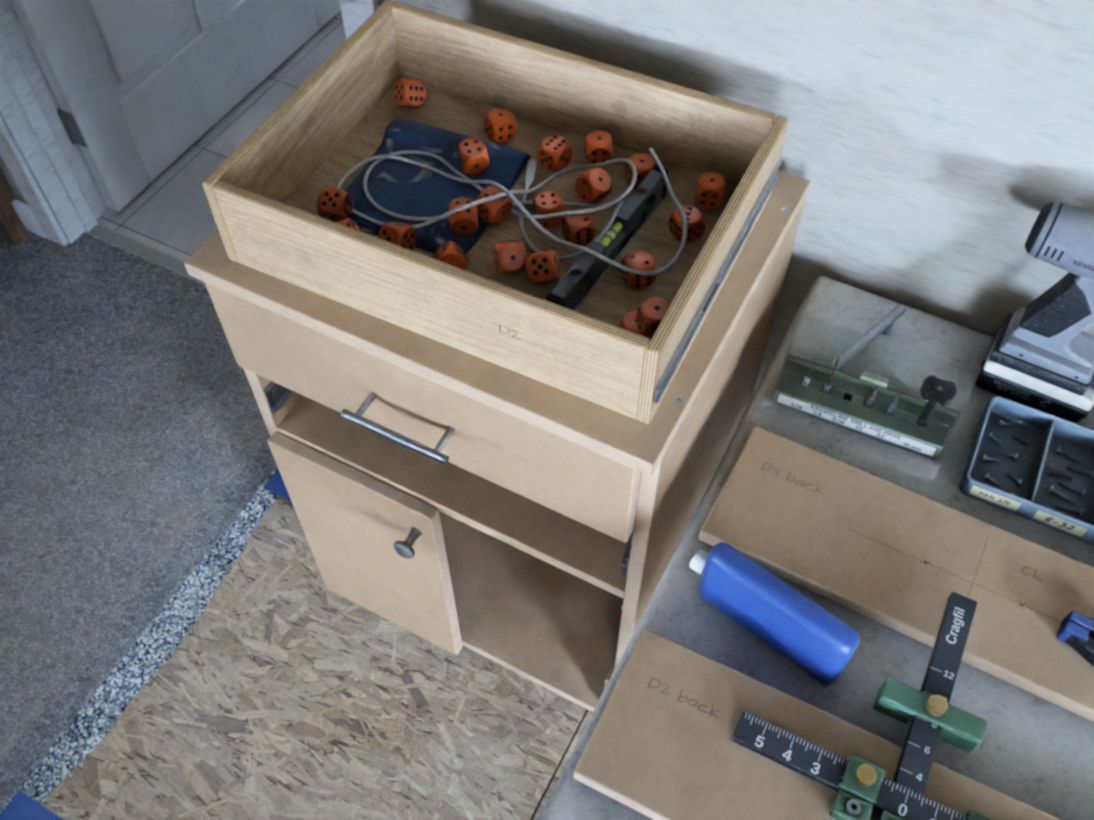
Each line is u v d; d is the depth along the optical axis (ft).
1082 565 3.375
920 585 3.336
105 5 7.025
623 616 4.249
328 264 3.383
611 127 3.888
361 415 3.647
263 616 5.963
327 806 5.340
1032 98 3.340
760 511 3.500
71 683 5.731
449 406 3.502
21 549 6.226
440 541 4.509
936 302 4.155
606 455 3.228
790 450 3.645
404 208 3.722
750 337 4.053
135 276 7.539
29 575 6.124
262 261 3.562
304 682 5.730
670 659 3.128
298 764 5.466
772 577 3.100
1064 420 3.671
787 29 3.579
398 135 3.927
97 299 7.409
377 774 5.434
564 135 3.982
